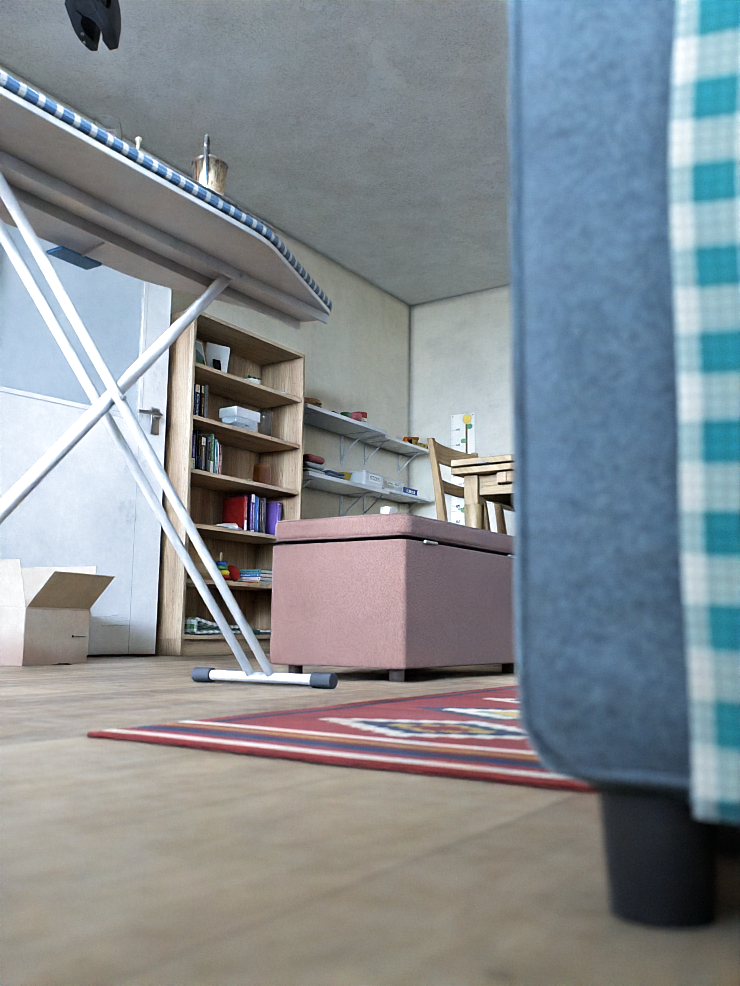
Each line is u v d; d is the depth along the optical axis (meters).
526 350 0.430
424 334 6.119
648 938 0.367
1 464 3.345
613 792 0.394
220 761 0.834
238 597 4.497
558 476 0.407
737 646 0.341
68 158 1.469
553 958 0.343
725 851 0.502
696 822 0.383
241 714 1.284
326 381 5.318
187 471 3.882
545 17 0.442
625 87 0.408
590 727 0.384
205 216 1.669
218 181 1.752
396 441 5.552
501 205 4.728
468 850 0.509
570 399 0.406
